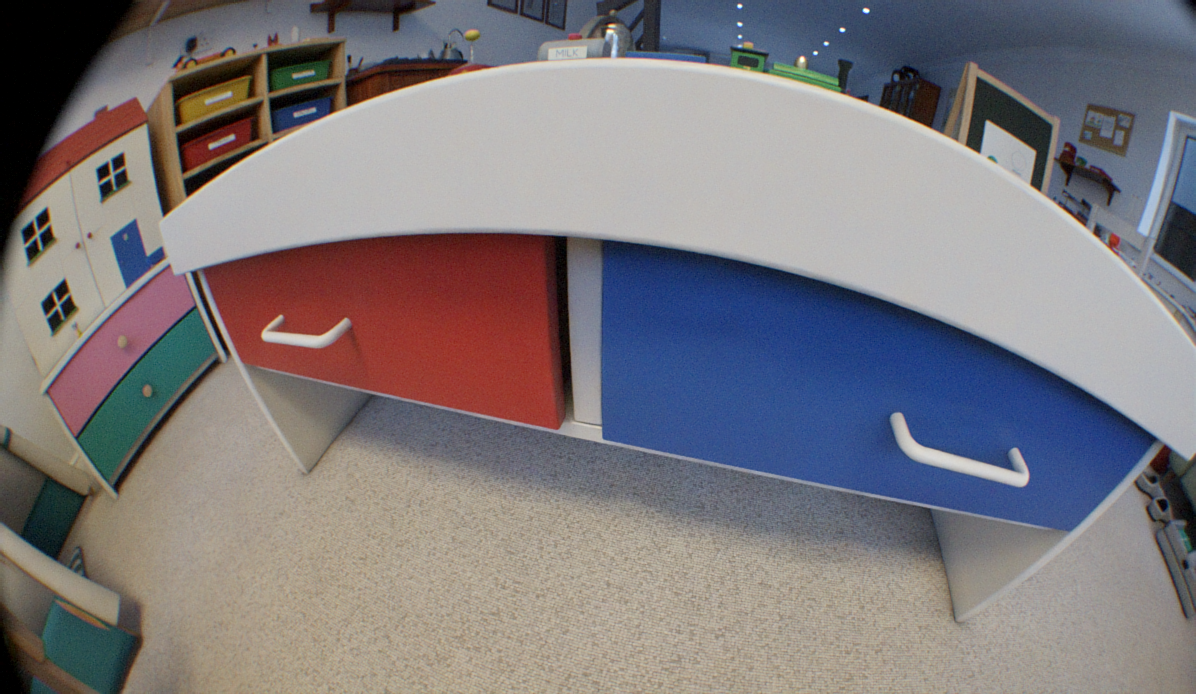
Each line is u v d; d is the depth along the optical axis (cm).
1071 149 134.7
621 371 24.8
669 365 23.9
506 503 52.6
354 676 32.2
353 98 81.7
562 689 36.9
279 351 29.4
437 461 55.9
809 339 20.8
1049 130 77.0
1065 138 143.6
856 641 43.0
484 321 23.7
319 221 15.9
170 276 39.5
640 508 54.6
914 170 11.0
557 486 55.6
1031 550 33.2
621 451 61.4
